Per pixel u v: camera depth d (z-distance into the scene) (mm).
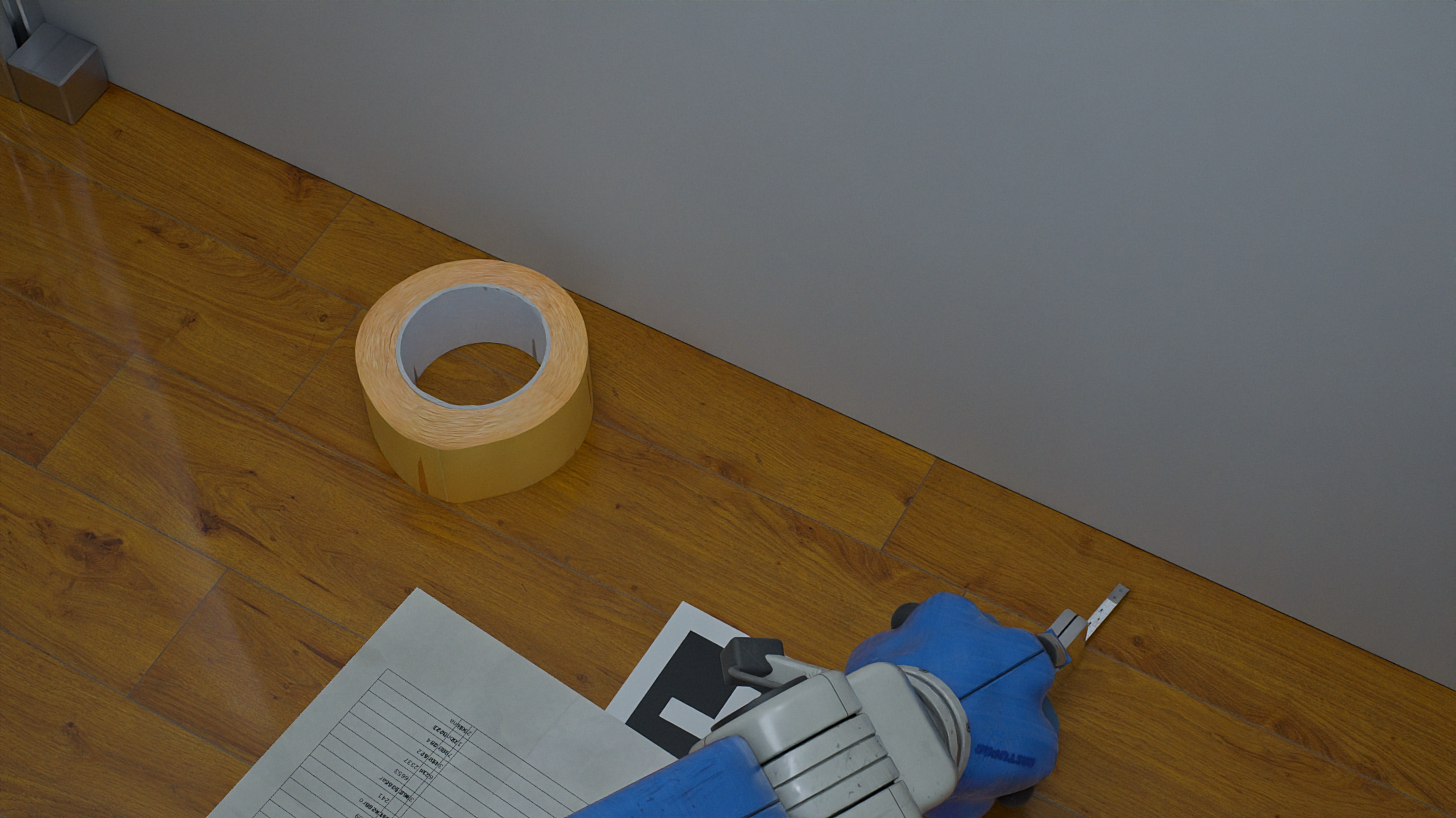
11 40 1422
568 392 1270
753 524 1282
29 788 1200
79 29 1433
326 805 1193
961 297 1187
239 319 1361
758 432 1315
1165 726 1214
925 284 1194
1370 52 936
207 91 1410
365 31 1280
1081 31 1008
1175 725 1214
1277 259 1051
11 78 1436
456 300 1315
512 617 1252
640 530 1281
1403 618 1199
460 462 1261
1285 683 1226
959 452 1290
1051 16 1011
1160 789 1194
